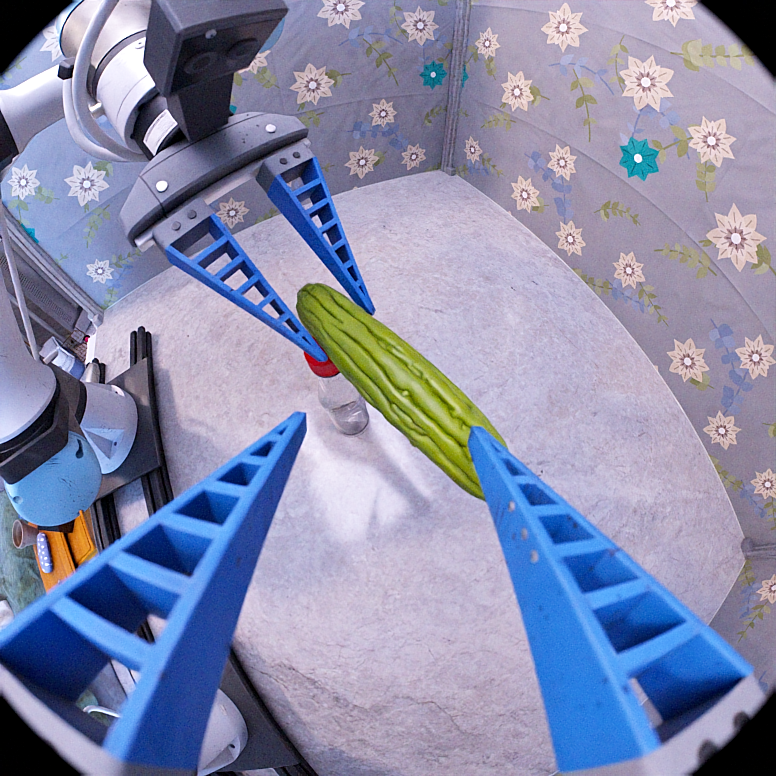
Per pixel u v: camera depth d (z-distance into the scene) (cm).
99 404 26.4
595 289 43.8
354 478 32.9
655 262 30.5
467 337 40.6
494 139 44.7
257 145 11.5
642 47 12.6
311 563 28.8
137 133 8.4
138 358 37.1
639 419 34.7
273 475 6.8
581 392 36.7
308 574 28.3
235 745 14.1
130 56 5.4
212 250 11.8
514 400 36.5
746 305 19.5
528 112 34.5
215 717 14.9
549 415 35.5
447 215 53.0
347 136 45.8
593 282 43.5
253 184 45.7
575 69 22.4
